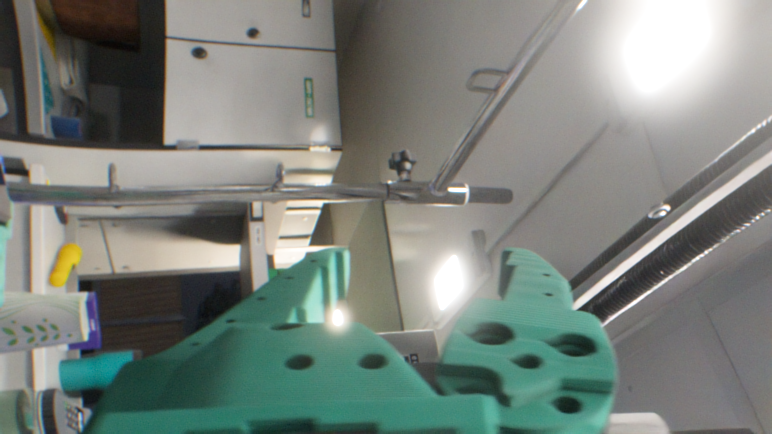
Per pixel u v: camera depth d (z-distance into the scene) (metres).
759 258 0.629
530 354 0.075
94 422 0.063
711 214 0.403
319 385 0.063
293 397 0.061
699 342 0.728
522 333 0.078
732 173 0.387
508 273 0.134
